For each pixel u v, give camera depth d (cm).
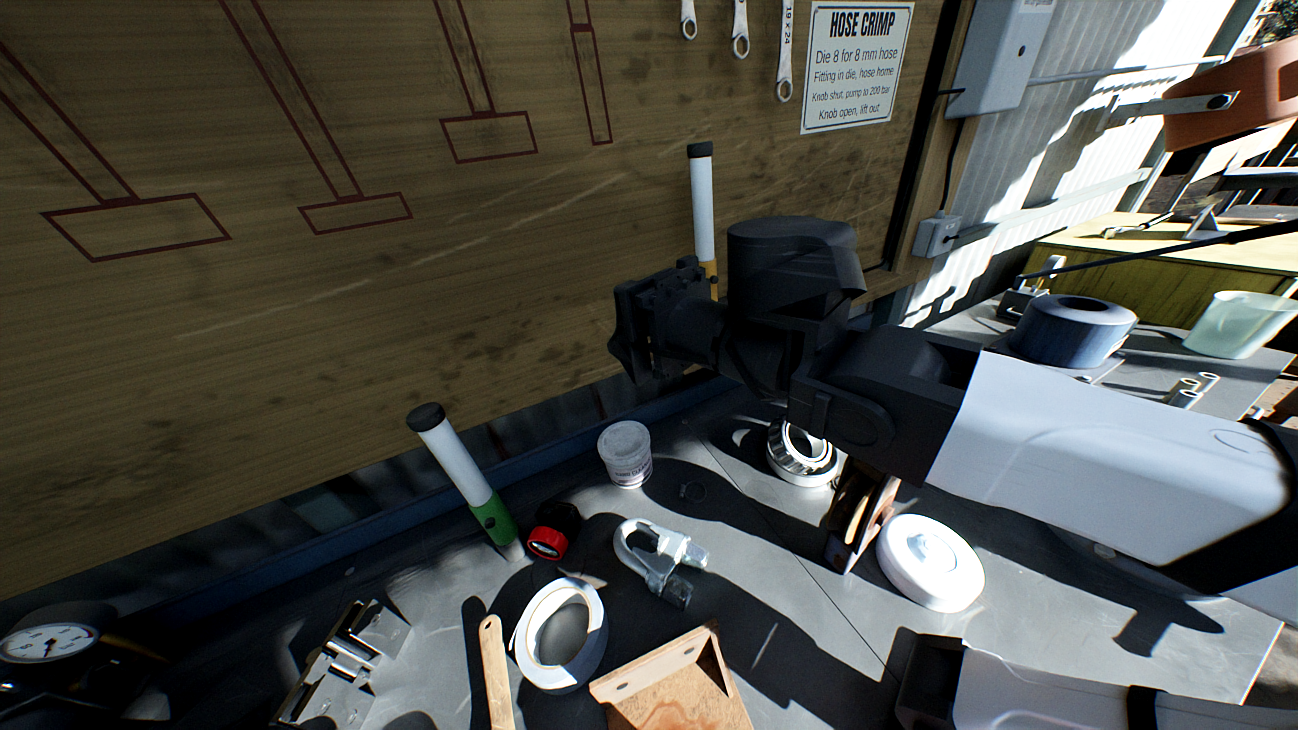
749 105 52.0
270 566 52.6
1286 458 10.7
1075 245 113.1
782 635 41.3
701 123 50.1
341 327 41.9
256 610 52.0
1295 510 9.8
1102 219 131.5
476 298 47.2
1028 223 128.5
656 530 48.8
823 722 34.9
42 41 25.7
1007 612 40.5
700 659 39.8
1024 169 110.0
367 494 61.5
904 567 42.2
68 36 26.1
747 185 58.1
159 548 52.0
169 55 28.4
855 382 17.0
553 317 53.3
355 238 38.7
